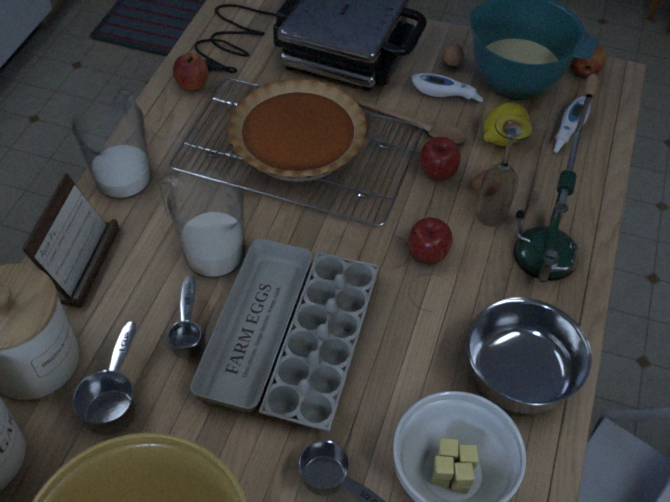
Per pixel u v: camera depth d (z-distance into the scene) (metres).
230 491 1.039
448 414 1.178
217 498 1.081
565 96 1.651
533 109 1.627
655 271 2.522
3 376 1.173
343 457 1.152
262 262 1.391
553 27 1.653
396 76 1.685
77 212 1.354
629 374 2.303
